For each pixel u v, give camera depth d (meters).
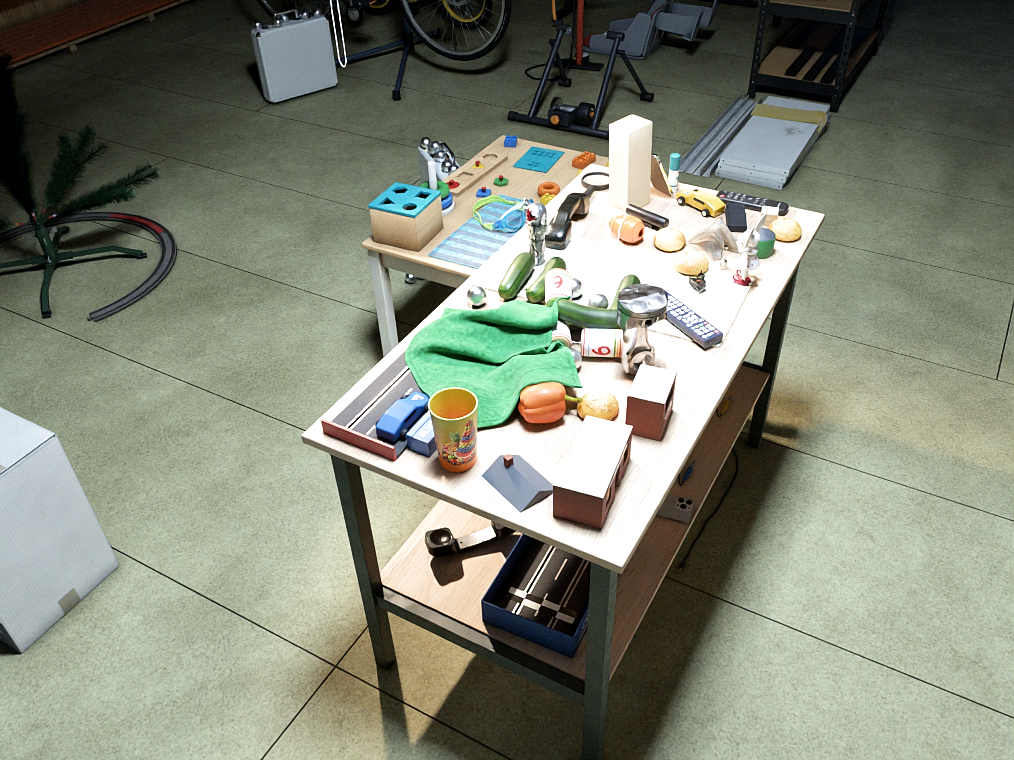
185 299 3.244
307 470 2.542
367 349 2.978
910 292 3.142
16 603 2.037
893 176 3.820
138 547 2.339
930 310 3.055
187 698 1.994
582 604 1.789
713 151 4.053
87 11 5.697
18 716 1.972
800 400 2.713
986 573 2.194
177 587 2.234
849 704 1.935
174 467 2.568
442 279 2.493
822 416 2.655
